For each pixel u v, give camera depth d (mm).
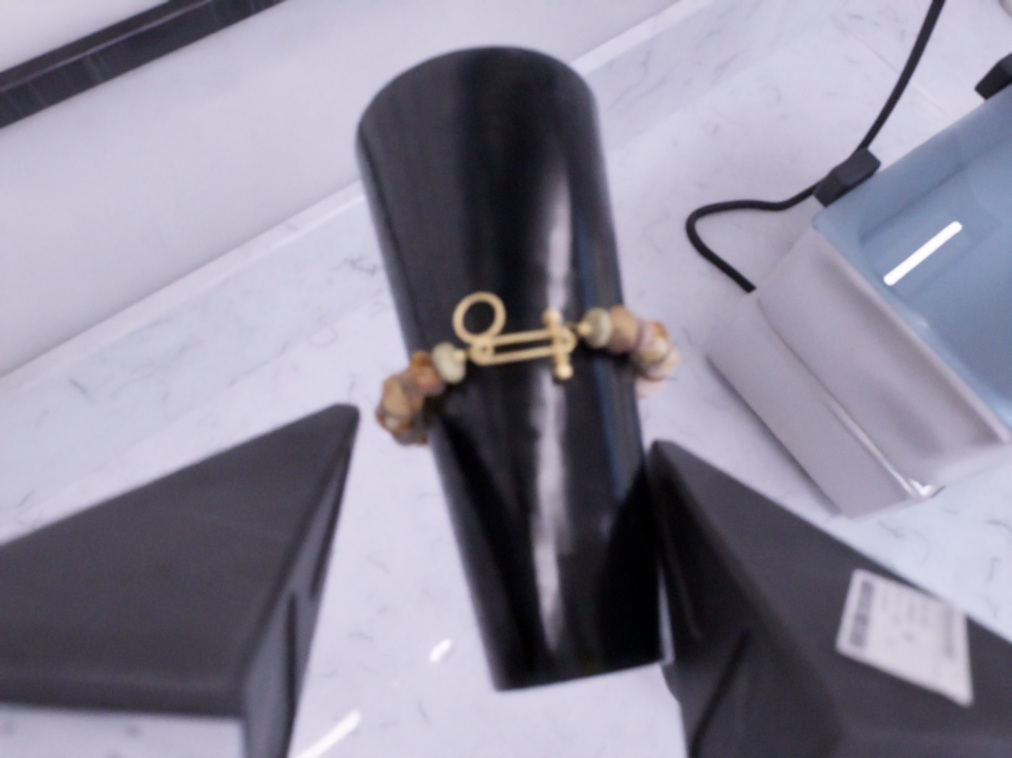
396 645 370
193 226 304
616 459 99
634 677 375
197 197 292
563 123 113
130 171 260
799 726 61
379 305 439
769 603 71
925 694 60
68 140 235
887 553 412
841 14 568
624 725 366
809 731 60
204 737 52
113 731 51
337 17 266
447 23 306
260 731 60
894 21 570
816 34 557
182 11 213
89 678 50
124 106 238
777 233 486
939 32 570
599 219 113
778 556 81
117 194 265
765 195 496
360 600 376
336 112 305
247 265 332
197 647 53
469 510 99
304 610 76
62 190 248
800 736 61
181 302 322
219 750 51
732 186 497
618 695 371
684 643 89
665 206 486
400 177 112
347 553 384
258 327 380
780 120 522
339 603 375
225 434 402
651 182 492
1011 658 68
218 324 354
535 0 332
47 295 282
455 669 368
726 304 462
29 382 302
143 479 389
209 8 217
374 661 366
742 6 451
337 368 422
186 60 240
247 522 71
